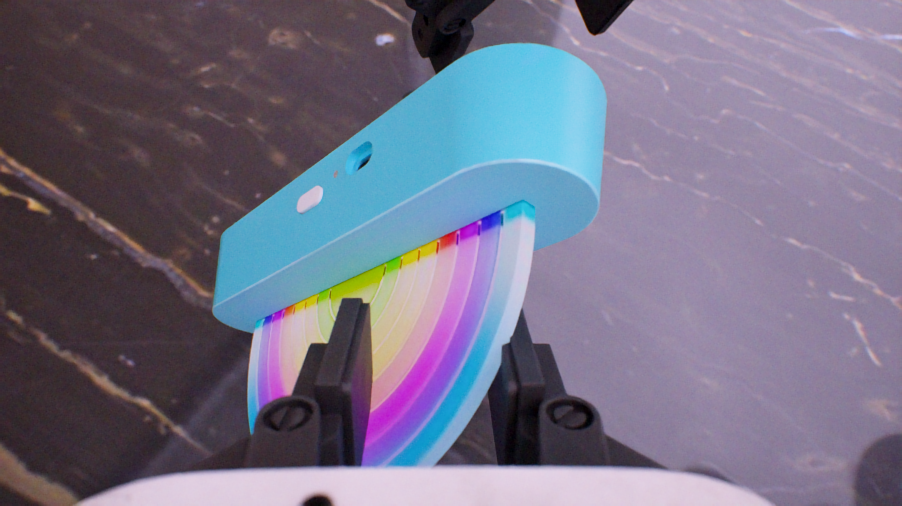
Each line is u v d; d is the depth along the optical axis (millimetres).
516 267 132
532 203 139
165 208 450
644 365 418
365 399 141
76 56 522
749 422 403
